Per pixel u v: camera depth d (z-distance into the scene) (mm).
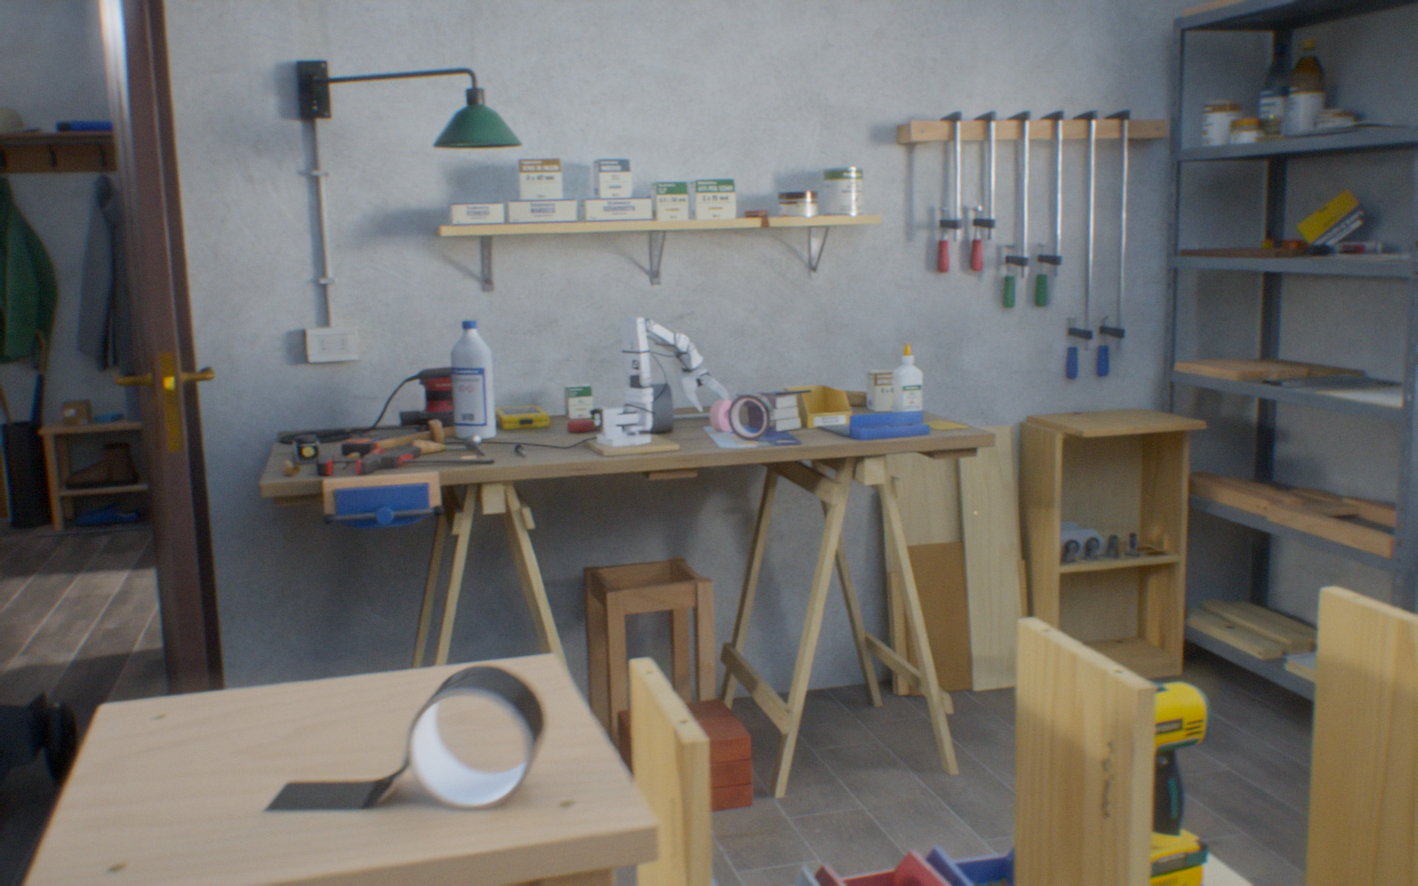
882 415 2973
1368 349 3509
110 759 805
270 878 651
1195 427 3585
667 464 2805
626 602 3244
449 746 811
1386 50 3380
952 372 3725
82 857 678
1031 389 3790
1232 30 3695
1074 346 3761
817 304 3601
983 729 3442
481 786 743
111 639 4416
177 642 2494
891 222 3615
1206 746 3295
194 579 2413
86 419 6112
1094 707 1135
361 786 754
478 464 2753
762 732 3462
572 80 3356
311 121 3226
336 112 3236
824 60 3505
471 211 3223
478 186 3343
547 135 3363
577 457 2804
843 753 3312
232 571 3343
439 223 3333
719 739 2979
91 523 6151
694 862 1002
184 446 2374
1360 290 3523
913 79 3571
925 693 3162
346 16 3209
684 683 3547
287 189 3236
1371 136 2981
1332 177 3596
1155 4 3699
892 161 3589
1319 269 3170
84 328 6171
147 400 2751
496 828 698
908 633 3687
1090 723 1143
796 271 3572
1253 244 3887
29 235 6118
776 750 3342
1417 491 2947
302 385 3314
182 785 764
